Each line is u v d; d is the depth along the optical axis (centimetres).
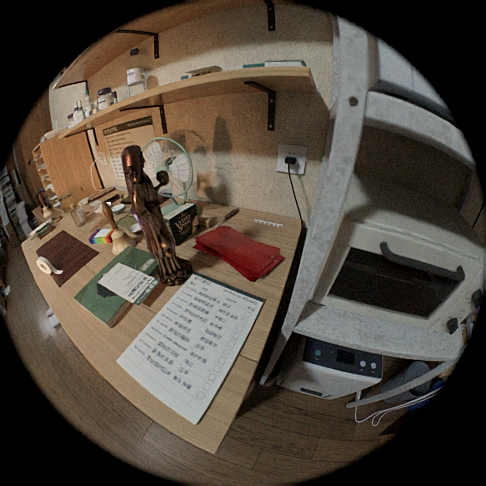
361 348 28.0
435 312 21.6
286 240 51.4
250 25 29.2
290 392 74.2
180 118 55.7
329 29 23.2
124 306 33.2
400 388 35.4
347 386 46.1
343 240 22.9
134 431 53.9
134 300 33.3
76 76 42.8
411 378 57.6
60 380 63.4
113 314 30.5
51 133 58.8
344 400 66.4
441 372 22.2
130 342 28.1
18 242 183.4
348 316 32.5
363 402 51.3
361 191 29.5
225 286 37.9
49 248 50.6
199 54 39.1
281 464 44.5
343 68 9.0
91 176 83.3
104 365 23.9
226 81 27.6
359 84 9.2
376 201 26.3
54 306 31.9
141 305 34.7
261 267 41.0
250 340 29.3
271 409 68.2
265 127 47.9
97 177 94.2
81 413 51.8
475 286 14.4
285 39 29.7
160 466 40.1
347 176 14.1
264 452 50.8
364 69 8.2
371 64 10.2
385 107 9.4
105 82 53.9
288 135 46.8
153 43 38.5
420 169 34.8
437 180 33.2
